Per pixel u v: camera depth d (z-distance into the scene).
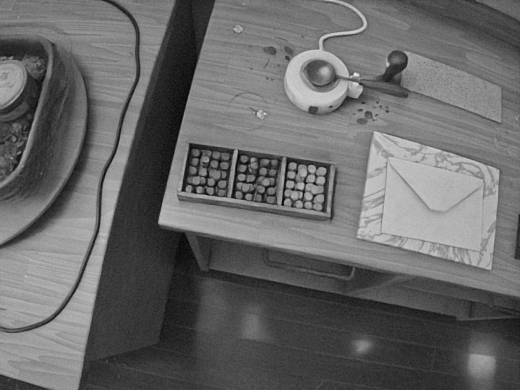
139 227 0.912
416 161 0.703
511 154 0.725
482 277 0.699
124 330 0.950
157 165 0.958
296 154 0.709
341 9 0.744
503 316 1.232
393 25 0.745
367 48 0.736
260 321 1.526
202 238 1.068
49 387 0.610
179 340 1.510
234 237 0.693
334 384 1.512
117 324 0.877
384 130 0.720
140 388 1.489
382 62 0.734
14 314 0.619
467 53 0.746
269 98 0.718
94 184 0.643
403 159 0.703
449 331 1.544
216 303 1.528
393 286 1.445
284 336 1.524
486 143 0.726
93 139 0.650
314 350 1.522
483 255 0.691
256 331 1.522
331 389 1.510
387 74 0.684
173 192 0.696
